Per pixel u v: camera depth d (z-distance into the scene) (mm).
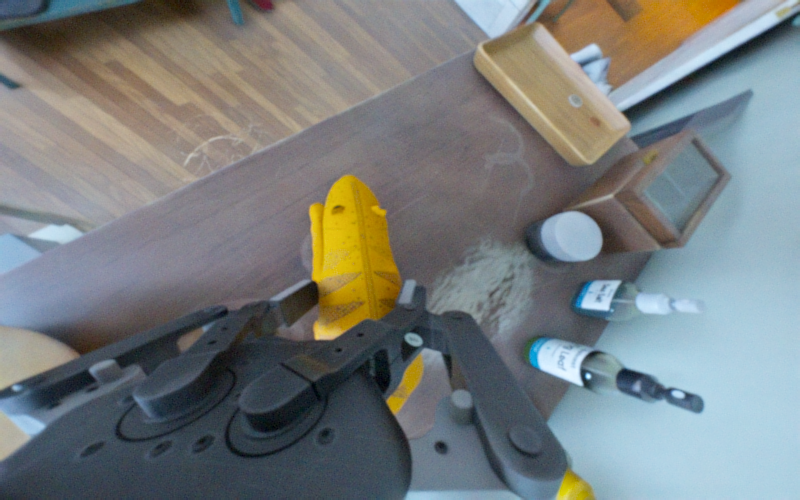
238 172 191
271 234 191
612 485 190
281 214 196
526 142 298
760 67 704
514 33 296
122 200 850
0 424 99
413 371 130
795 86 503
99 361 70
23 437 104
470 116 276
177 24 999
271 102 1068
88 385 67
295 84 1116
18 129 795
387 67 1290
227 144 985
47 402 61
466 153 265
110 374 68
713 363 214
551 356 213
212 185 184
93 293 153
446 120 264
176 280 168
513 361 241
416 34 1390
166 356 85
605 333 304
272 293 185
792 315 207
